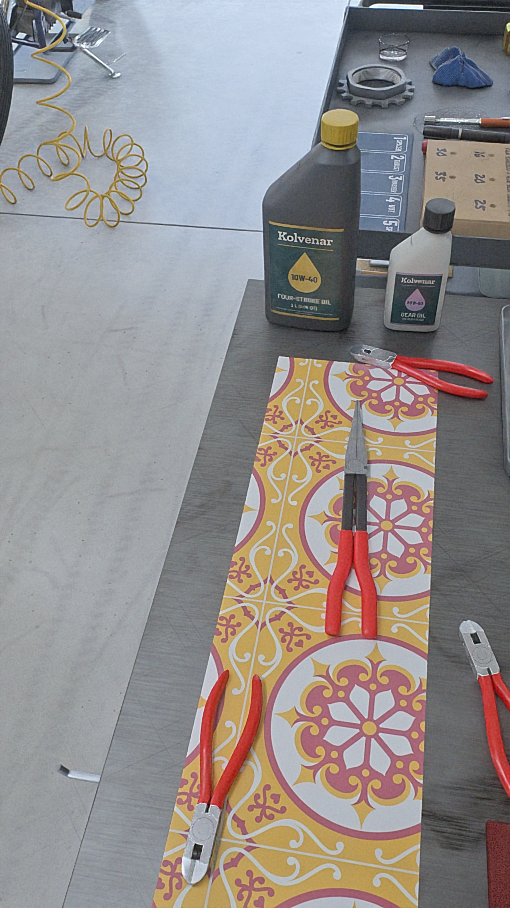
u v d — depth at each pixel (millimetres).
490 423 847
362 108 1339
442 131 1245
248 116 3116
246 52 3503
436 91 1372
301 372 906
